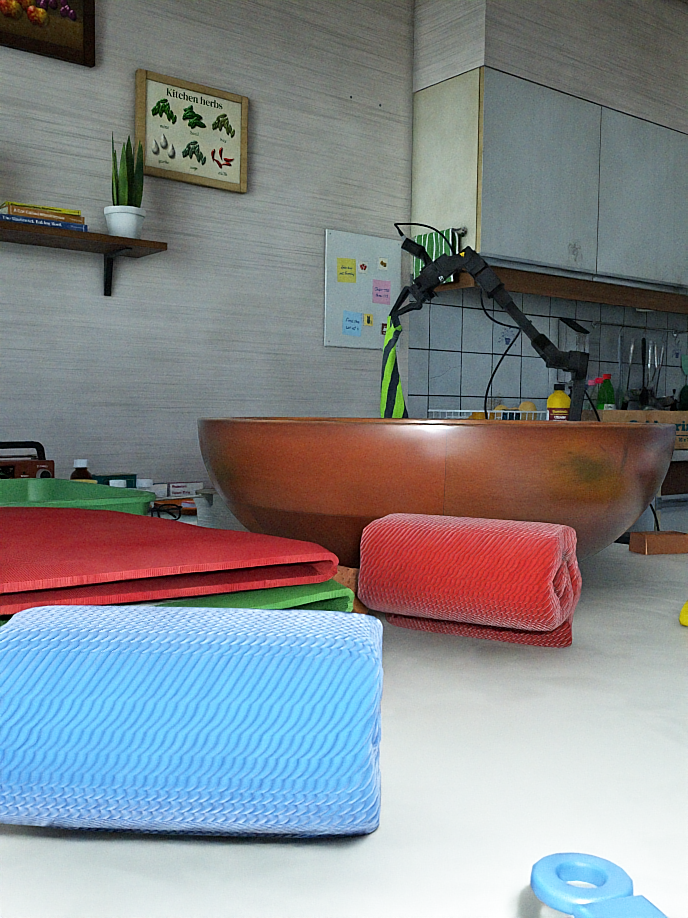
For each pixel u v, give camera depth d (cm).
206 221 260.9
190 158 254.9
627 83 322.9
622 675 35.7
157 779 18.4
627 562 62.7
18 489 70.4
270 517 51.3
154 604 31.5
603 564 61.8
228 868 20.3
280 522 50.9
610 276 325.2
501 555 37.2
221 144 260.5
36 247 232.1
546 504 47.0
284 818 18.5
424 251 206.3
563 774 25.8
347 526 48.3
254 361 273.0
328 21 283.0
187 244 257.6
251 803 18.4
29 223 214.6
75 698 18.6
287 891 19.4
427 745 27.9
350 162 290.9
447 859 20.8
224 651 19.1
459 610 38.1
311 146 281.5
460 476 45.5
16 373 230.6
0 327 227.7
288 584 33.9
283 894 19.2
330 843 21.5
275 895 19.2
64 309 237.2
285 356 279.6
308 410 285.8
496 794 24.4
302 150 279.6
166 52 250.9
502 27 283.8
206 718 18.4
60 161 234.7
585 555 52.9
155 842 21.5
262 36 269.0
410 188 306.6
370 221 297.0
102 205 242.0
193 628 20.0
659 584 54.8
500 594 37.1
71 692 18.6
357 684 18.6
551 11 297.0
